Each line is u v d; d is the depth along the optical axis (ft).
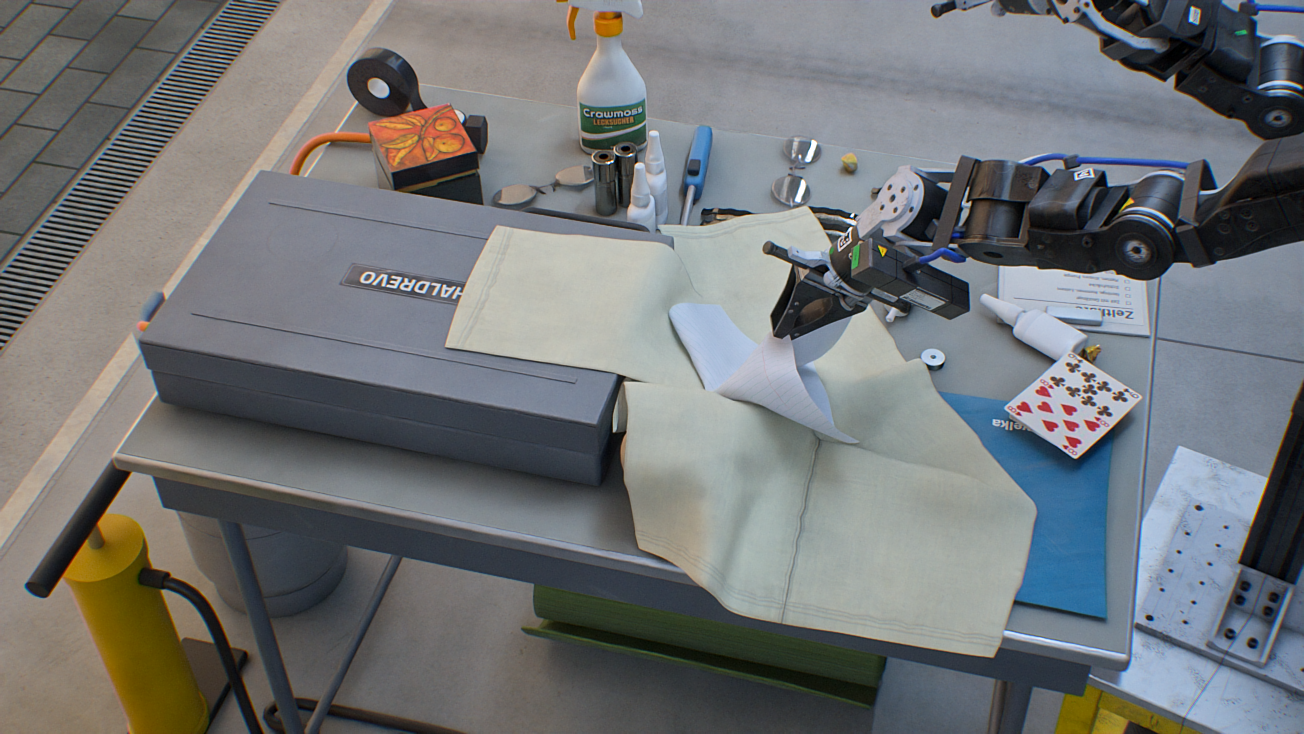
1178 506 6.122
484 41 11.148
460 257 5.516
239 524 5.638
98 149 10.298
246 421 5.424
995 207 4.567
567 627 7.570
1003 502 5.011
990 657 4.950
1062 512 5.076
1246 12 4.994
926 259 4.607
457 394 5.053
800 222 6.077
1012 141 10.313
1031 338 5.603
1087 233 4.359
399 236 5.597
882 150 10.253
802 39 11.148
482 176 6.358
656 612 7.195
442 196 6.024
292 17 11.373
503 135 6.548
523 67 10.924
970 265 5.969
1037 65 10.912
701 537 4.838
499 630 7.631
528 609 7.717
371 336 5.241
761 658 7.211
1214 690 5.539
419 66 10.938
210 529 7.178
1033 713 7.293
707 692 7.380
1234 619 5.685
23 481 8.304
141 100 10.674
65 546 6.094
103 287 9.364
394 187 5.910
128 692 6.802
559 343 5.199
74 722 7.283
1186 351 8.946
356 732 7.239
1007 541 4.980
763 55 11.012
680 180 6.335
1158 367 8.858
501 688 7.401
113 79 10.847
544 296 5.359
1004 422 5.352
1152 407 8.643
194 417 5.438
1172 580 5.833
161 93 10.747
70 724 7.275
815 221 6.066
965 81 10.784
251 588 5.844
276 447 5.339
